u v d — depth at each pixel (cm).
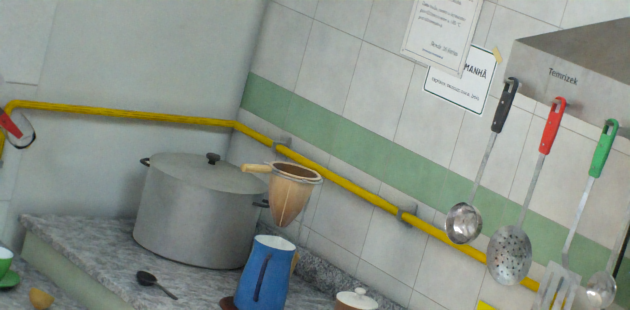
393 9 395.0
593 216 345.1
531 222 358.0
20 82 391.2
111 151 415.9
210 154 403.4
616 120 275.9
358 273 398.4
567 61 287.8
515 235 290.4
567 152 351.5
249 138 433.2
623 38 288.7
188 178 392.4
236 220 396.7
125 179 421.6
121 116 407.8
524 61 295.3
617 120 278.6
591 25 294.6
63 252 384.2
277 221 367.8
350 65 405.3
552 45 292.9
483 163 296.3
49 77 396.8
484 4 372.5
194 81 425.1
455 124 377.1
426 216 382.2
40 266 397.9
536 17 360.5
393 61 393.8
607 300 273.6
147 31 410.5
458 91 376.9
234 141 437.9
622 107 278.0
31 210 406.5
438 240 378.8
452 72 378.4
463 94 375.7
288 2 424.7
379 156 395.4
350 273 400.5
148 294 366.1
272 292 367.9
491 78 369.4
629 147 339.1
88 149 411.2
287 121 422.0
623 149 340.2
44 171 405.0
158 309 357.9
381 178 394.4
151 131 421.7
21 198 403.4
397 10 393.9
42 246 397.8
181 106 425.1
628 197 338.5
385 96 395.2
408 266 385.7
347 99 405.3
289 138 420.0
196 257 395.2
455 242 299.0
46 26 390.6
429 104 383.8
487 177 368.6
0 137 387.4
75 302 371.9
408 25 390.2
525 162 360.3
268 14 430.5
